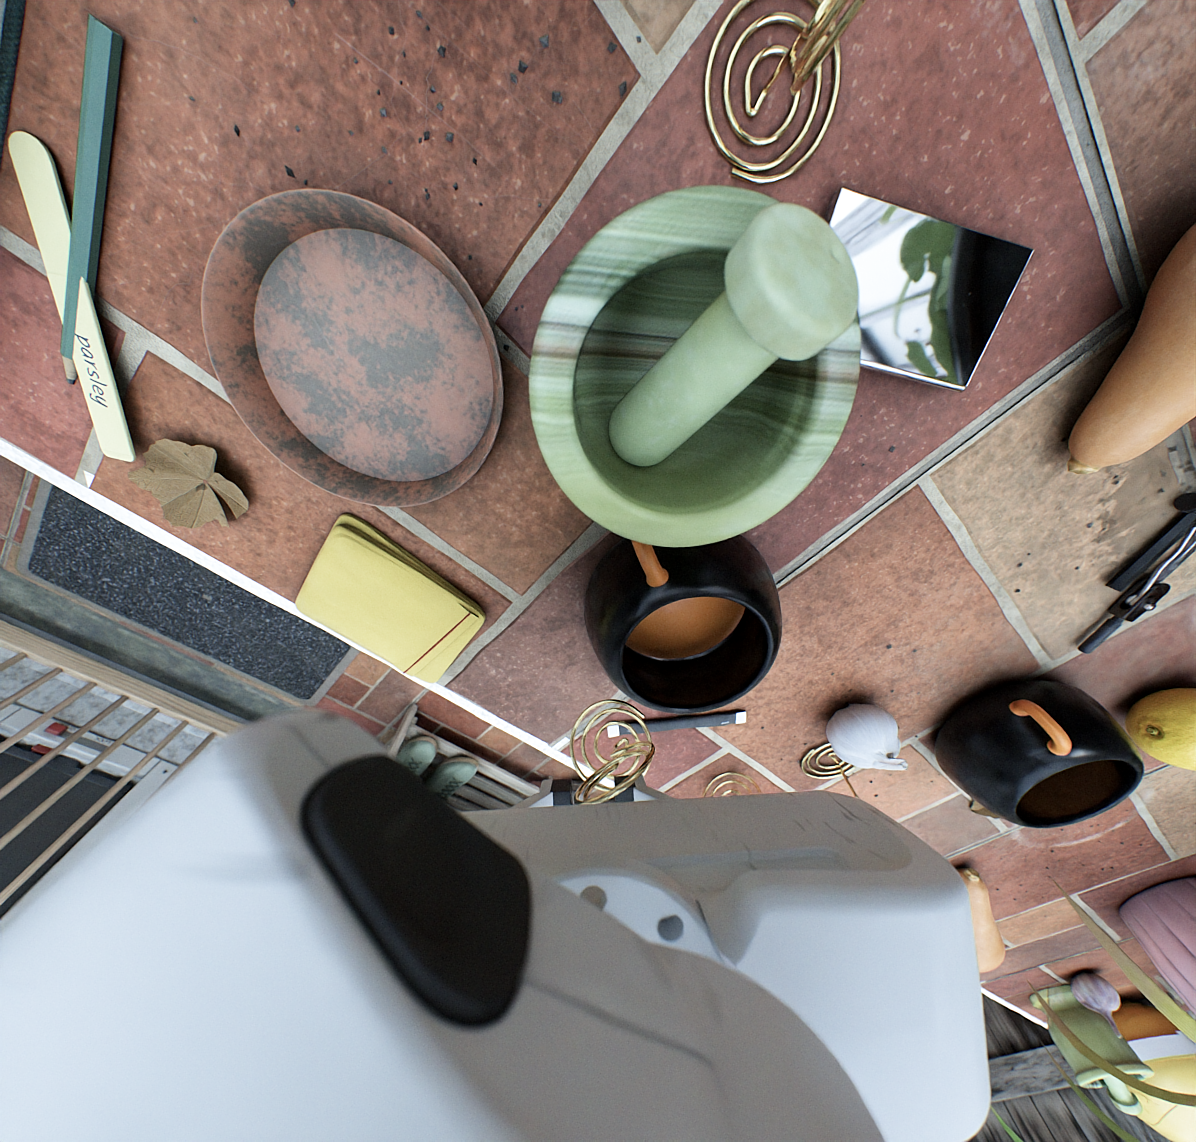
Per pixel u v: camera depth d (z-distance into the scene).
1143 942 0.510
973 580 0.275
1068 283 0.193
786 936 0.089
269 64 0.151
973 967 0.093
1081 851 0.464
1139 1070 0.600
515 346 0.199
